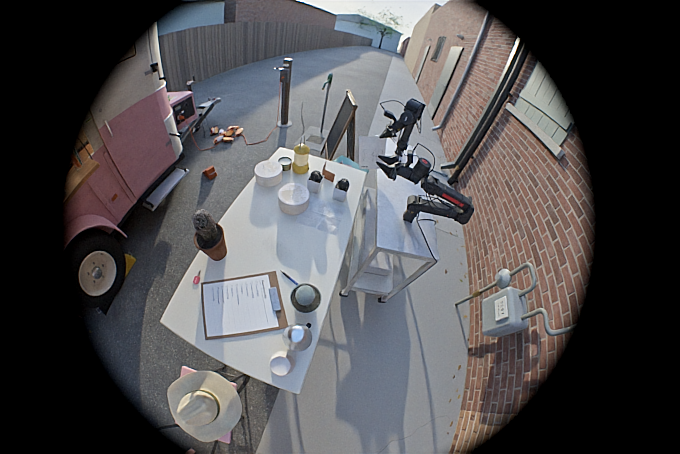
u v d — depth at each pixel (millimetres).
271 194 1004
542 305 758
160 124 1275
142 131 1112
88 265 764
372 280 1374
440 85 3961
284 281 756
